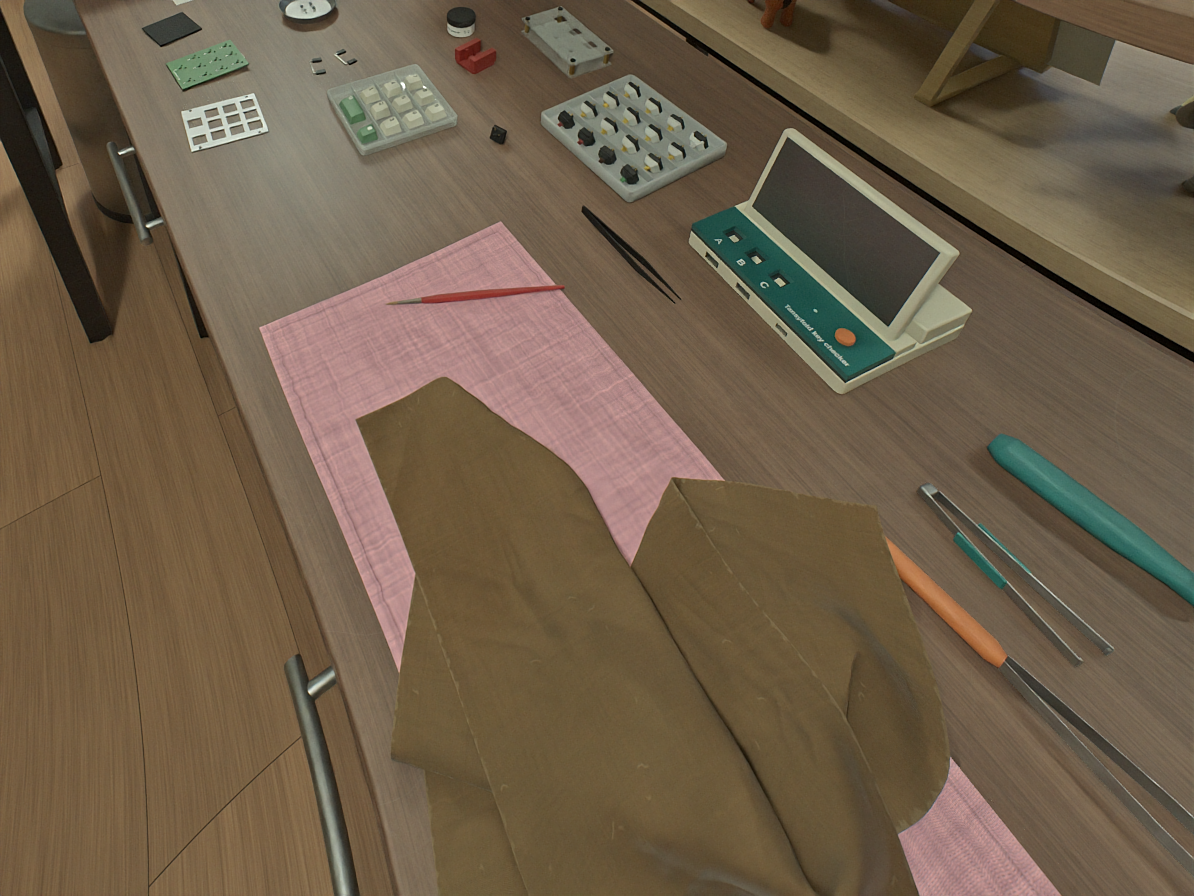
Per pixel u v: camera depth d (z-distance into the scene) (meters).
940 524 0.550
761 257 0.689
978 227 0.797
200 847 1.046
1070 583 0.536
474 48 0.940
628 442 0.584
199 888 1.029
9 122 1.216
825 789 0.441
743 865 0.416
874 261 0.621
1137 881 0.465
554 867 0.433
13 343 1.548
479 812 0.446
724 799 0.425
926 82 0.831
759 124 0.848
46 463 1.370
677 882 0.431
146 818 1.065
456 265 0.708
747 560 0.526
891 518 0.550
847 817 0.434
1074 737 0.482
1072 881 0.460
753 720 0.465
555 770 0.448
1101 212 0.727
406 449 0.581
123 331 1.560
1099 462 0.588
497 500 0.551
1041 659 0.509
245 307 0.680
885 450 0.583
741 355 0.638
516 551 0.526
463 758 0.451
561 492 0.545
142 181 1.674
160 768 1.089
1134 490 0.578
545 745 0.454
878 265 0.618
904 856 0.449
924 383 0.622
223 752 1.093
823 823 0.435
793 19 0.962
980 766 0.476
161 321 1.575
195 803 1.067
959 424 0.599
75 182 1.877
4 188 1.868
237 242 0.735
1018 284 0.692
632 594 0.494
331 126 0.857
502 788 0.445
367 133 0.829
